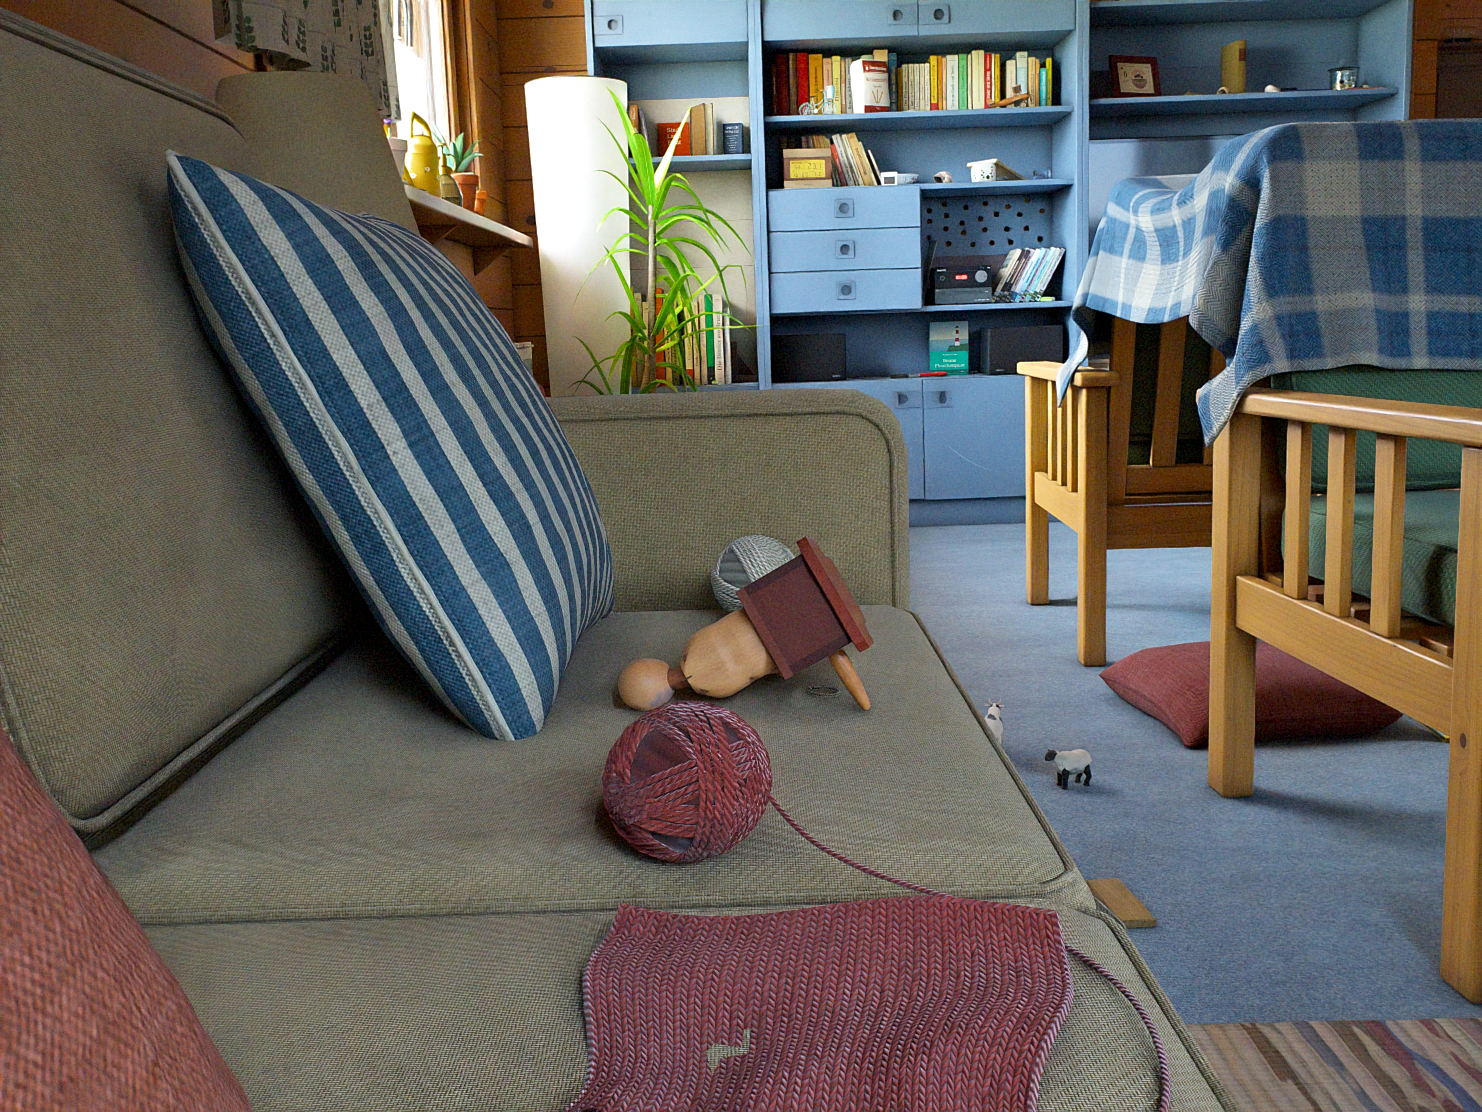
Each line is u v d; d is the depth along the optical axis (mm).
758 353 4557
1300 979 1437
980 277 4557
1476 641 1335
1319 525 1766
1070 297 4605
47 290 724
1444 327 1856
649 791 639
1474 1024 1322
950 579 3709
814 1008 494
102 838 694
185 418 838
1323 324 1850
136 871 675
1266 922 1573
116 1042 274
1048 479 3128
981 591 3532
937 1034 460
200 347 886
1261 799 1967
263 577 904
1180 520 2711
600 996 501
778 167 4809
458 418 904
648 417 1296
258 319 849
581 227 4197
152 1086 282
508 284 4846
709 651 893
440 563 872
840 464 1287
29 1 1583
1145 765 2132
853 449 1288
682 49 4532
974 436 4610
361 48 2194
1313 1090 1220
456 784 790
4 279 691
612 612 1261
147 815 750
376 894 657
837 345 4621
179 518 796
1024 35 4497
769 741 841
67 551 688
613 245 3997
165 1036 300
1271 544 1920
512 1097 451
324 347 856
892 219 4507
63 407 708
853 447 1288
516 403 988
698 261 4856
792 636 879
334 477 864
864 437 1291
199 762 815
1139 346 2646
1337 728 2227
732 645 891
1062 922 577
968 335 4793
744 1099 427
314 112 1626
